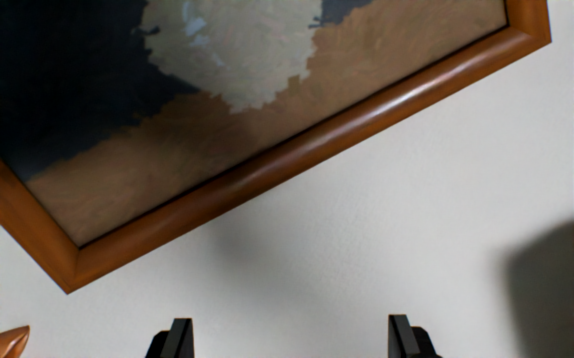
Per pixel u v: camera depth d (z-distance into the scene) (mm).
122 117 409
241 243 508
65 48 375
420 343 276
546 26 453
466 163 531
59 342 509
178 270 504
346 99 451
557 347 729
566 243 629
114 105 403
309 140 451
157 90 406
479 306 644
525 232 602
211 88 416
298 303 565
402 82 452
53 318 494
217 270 516
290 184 490
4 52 366
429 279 598
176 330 282
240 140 444
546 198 584
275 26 406
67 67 381
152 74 399
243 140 445
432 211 551
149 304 515
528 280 644
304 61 425
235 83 419
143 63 394
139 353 541
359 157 495
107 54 384
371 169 505
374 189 518
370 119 453
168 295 515
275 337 580
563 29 485
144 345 538
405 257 572
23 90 381
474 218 571
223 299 536
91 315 504
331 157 462
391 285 588
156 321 527
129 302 508
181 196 452
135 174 435
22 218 415
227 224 493
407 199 534
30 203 416
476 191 553
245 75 418
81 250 450
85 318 503
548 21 452
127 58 389
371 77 448
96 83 392
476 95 495
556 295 672
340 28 420
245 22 398
